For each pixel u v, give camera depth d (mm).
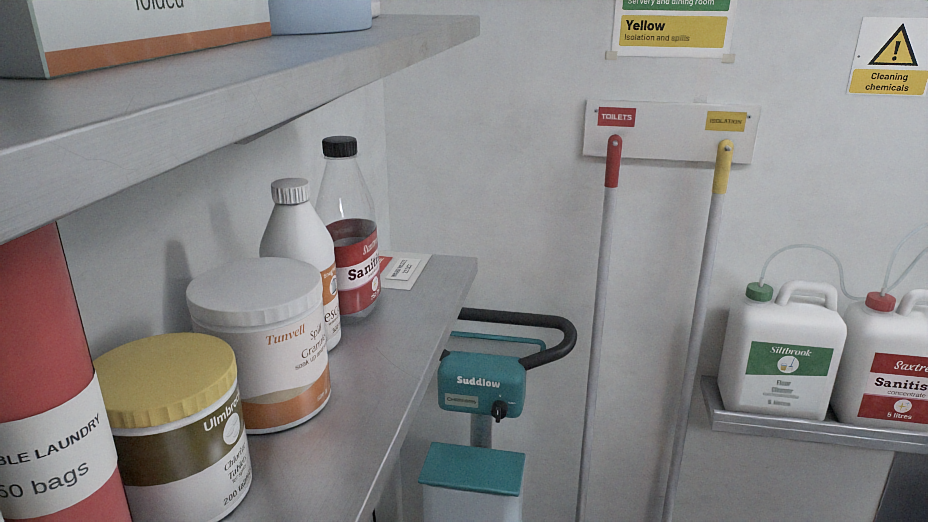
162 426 426
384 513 1601
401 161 1394
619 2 1197
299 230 635
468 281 869
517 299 1470
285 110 316
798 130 1227
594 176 1331
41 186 178
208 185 750
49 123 193
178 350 481
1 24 268
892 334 1192
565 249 1403
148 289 660
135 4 327
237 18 431
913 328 1190
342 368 663
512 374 1320
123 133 208
